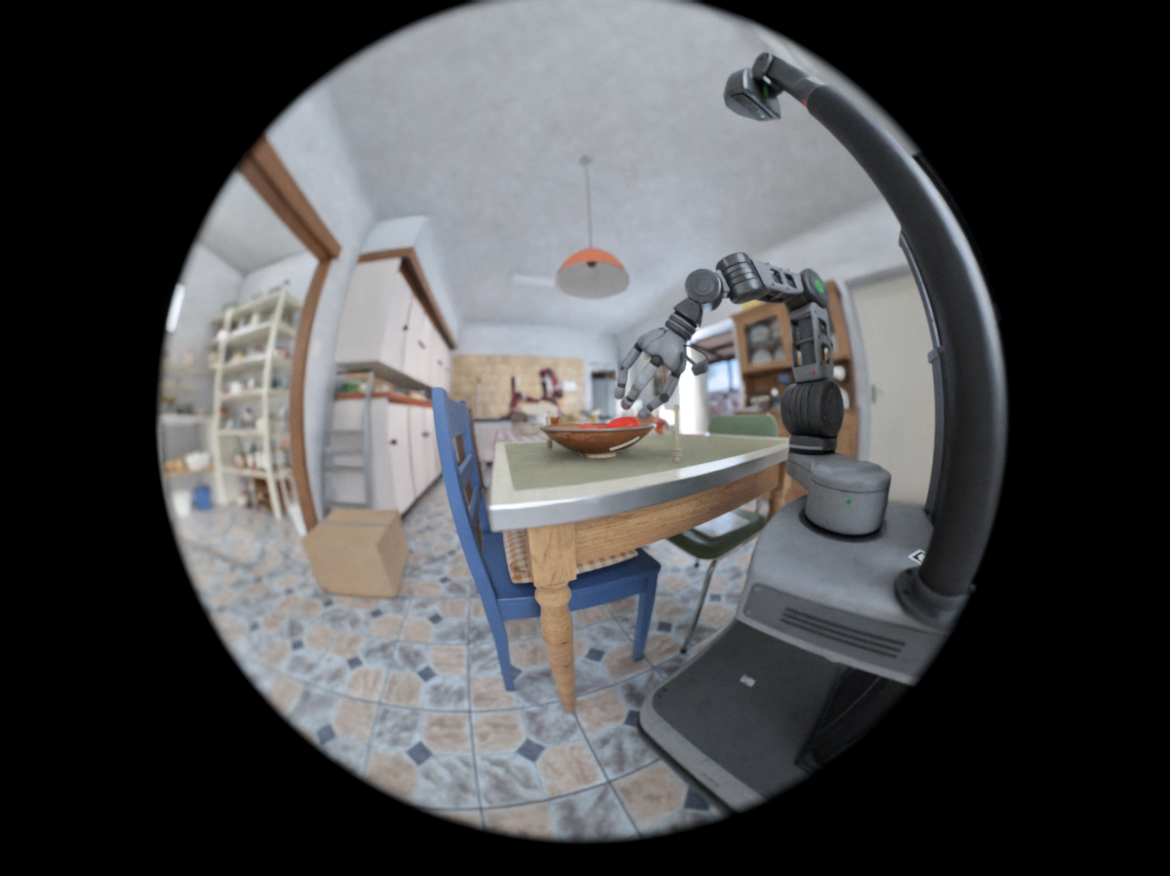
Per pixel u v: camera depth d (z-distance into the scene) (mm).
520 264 2500
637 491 285
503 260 2370
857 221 677
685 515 410
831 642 65
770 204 1140
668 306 3628
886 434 939
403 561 914
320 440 997
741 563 965
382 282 1268
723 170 973
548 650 304
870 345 1041
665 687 262
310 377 877
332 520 710
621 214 1708
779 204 1092
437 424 367
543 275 2804
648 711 207
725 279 329
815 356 301
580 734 231
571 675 308
